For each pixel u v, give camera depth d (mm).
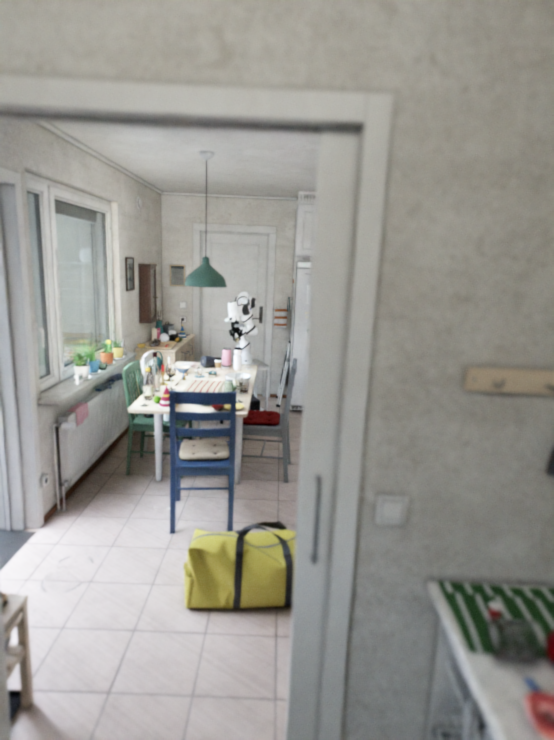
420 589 1372
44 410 3169
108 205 4299
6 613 1767
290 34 1081
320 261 1222
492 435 1273
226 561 2443
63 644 2244
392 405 1259
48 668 2115
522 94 1101
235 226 5952
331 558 1362
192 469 3120
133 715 1916
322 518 1374
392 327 1215
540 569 1353
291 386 3776
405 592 1375
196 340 6260
